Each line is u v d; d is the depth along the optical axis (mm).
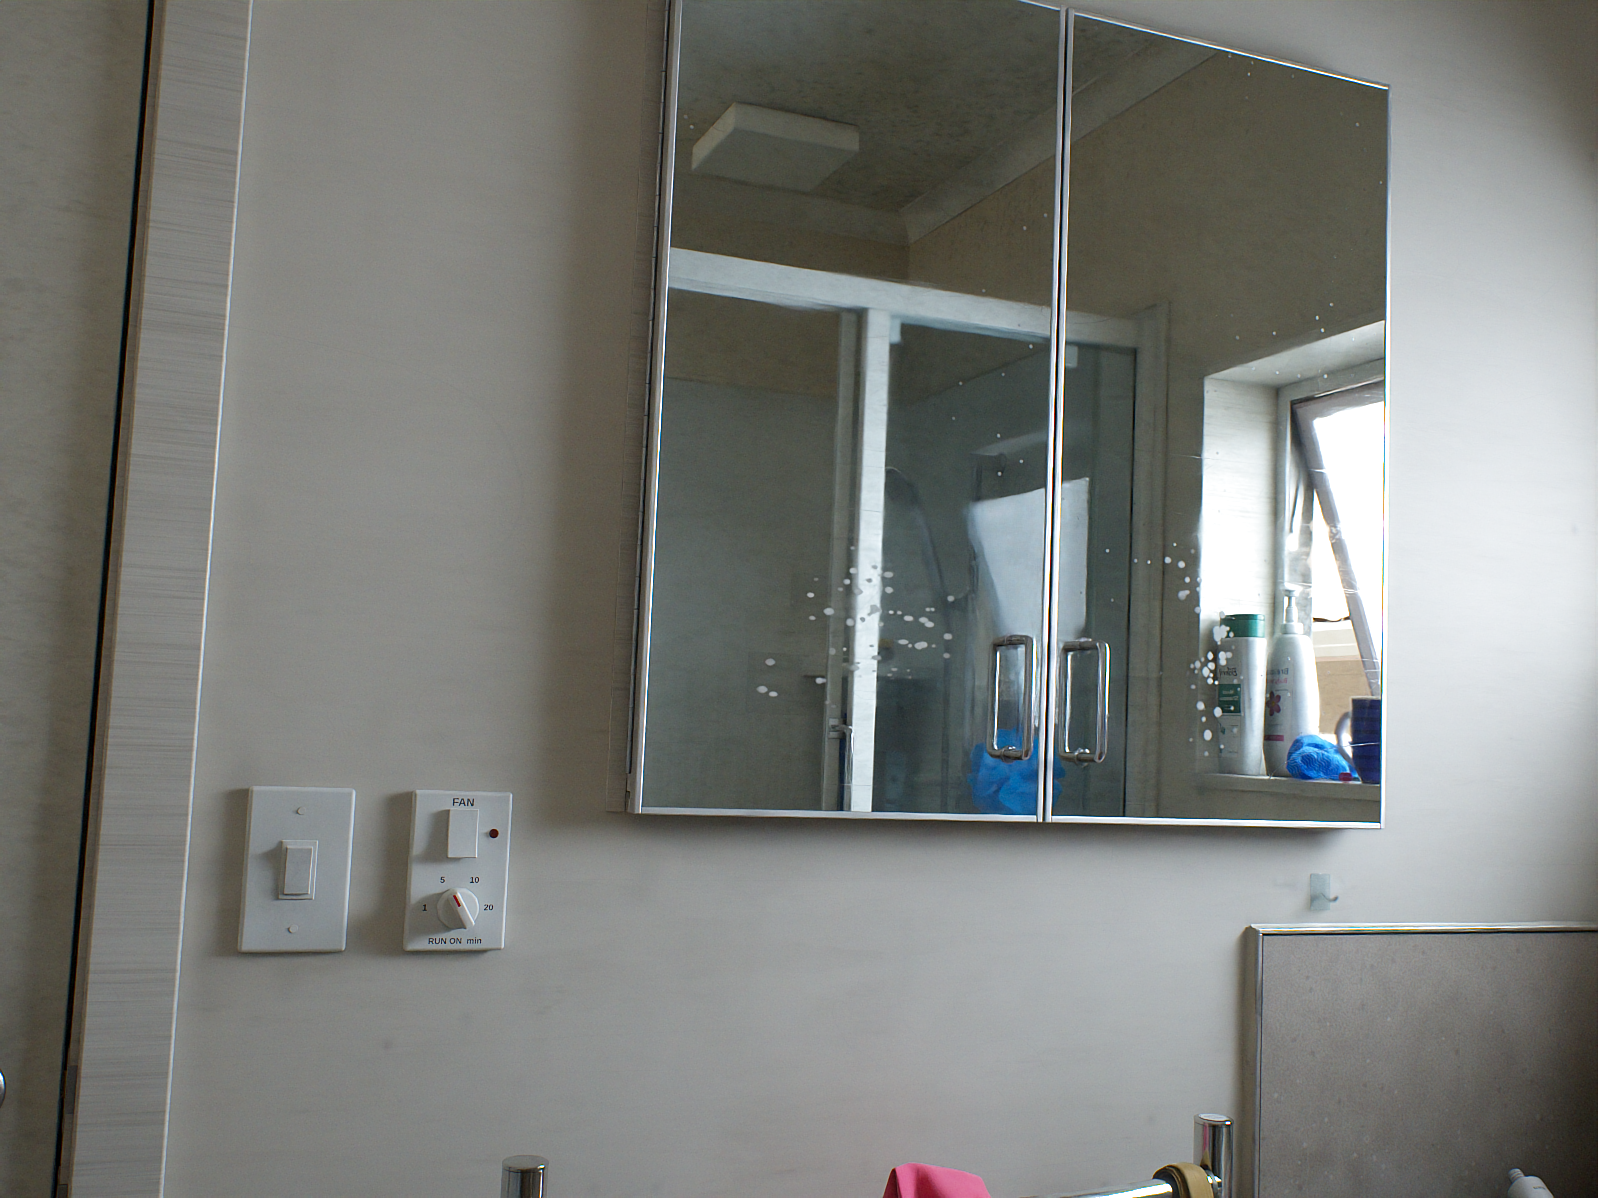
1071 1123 1349
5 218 1087
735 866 1251
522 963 1183
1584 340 1635
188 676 1097
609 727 1218
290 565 1139
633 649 1211
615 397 1239
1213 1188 1276
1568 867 1580
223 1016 1102
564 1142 1186
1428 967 1493
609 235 1245
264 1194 1105
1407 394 1541
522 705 1195
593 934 1204
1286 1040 1426
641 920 1219
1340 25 1540
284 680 1132
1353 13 1547
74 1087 1063
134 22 1127
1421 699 1523
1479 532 1565
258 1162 1105
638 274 1249
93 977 1062
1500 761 1556
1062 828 1365
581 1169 1189
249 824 1110
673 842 1233
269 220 1149
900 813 1270
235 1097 1102
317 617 1144
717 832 1247
